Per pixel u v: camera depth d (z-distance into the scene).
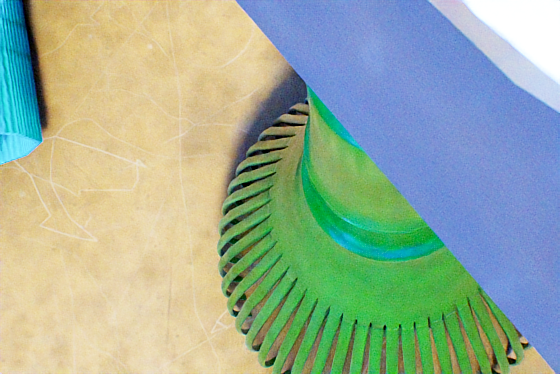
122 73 0.275
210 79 0.273
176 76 0.274
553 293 0.110
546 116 0.091
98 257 0.267
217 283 0.264
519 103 0.093
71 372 0.262
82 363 0.262
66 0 0.279
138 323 0.263
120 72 0.275
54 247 0.268
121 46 0.276
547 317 0.114
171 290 0.264
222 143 0.270
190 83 0.273
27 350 0.263
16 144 0.266
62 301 0.265
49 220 0.269
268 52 0.274
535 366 0.257
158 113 0.272
